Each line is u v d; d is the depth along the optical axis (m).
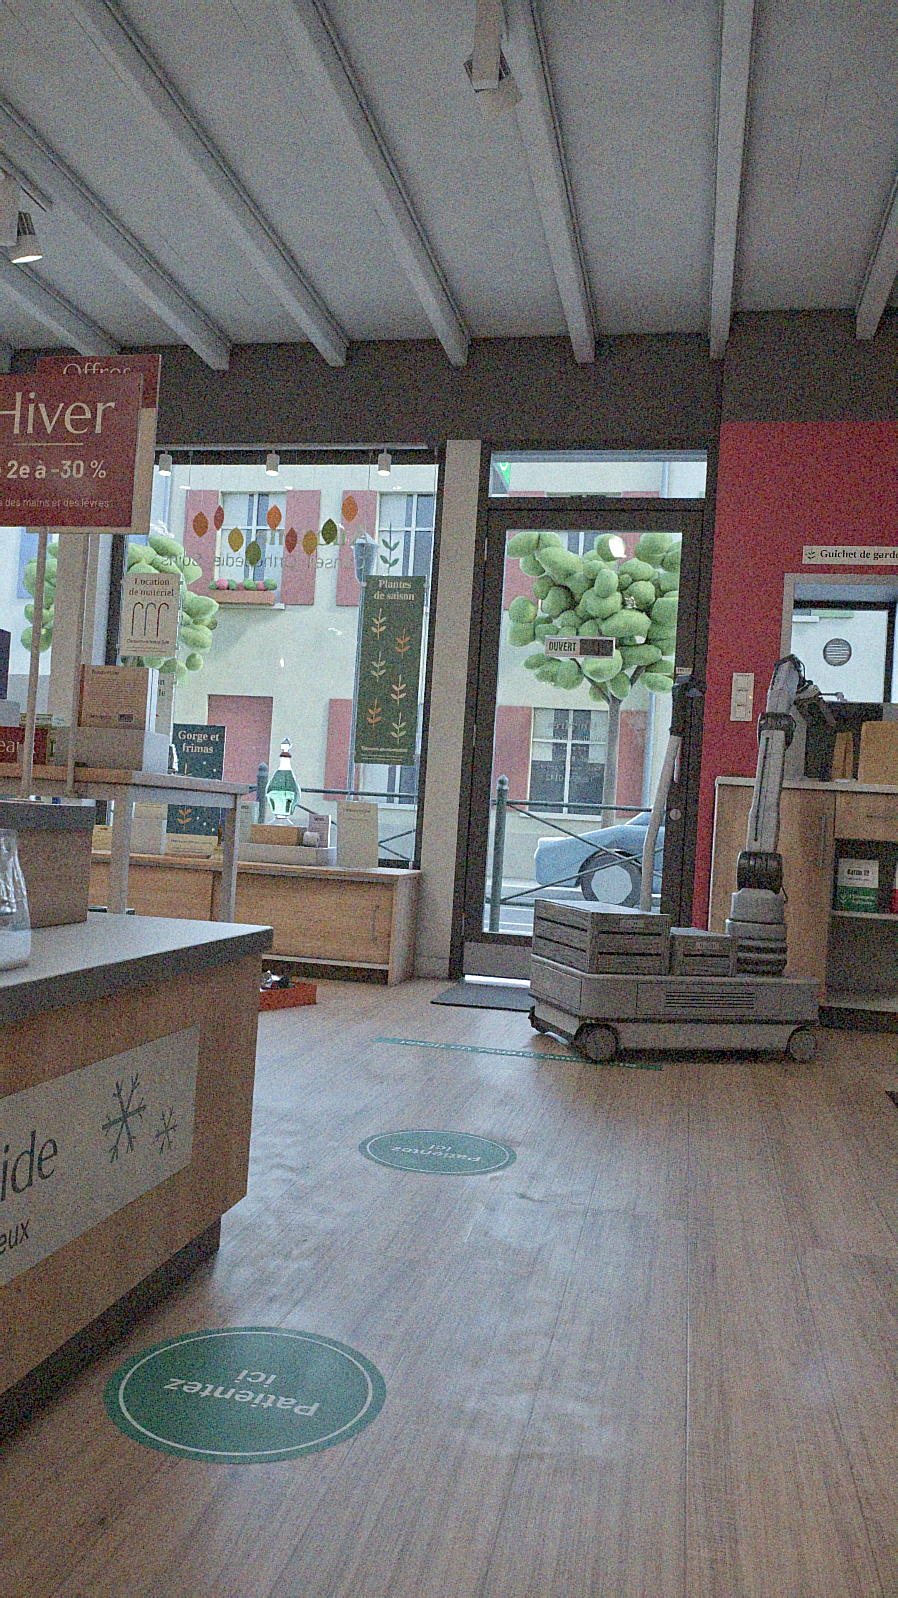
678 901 5.075
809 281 4.596
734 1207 2.253
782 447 4.844
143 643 5.719
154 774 2.683
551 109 3.549
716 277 4.356
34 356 5.778
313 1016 4.076
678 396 5.135
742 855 3.908
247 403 5.543
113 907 2.589
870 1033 4.456
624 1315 1.719
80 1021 1.342
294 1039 3.645
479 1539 1.160
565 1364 1.550
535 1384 1.489
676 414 5.134
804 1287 1.870
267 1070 3.188
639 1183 2.370
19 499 1.825
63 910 1.751
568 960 3.719
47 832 1.695
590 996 3.555
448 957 5.268
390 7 3.188
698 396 5.117
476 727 5.272
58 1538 1.121
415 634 5.443
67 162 4.066
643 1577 1.117
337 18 3.245
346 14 3.227
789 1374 1.561
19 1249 1.242
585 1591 1.091
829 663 5.148
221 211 4.097
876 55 3.260
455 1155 2.485
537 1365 1.542
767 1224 2.166
